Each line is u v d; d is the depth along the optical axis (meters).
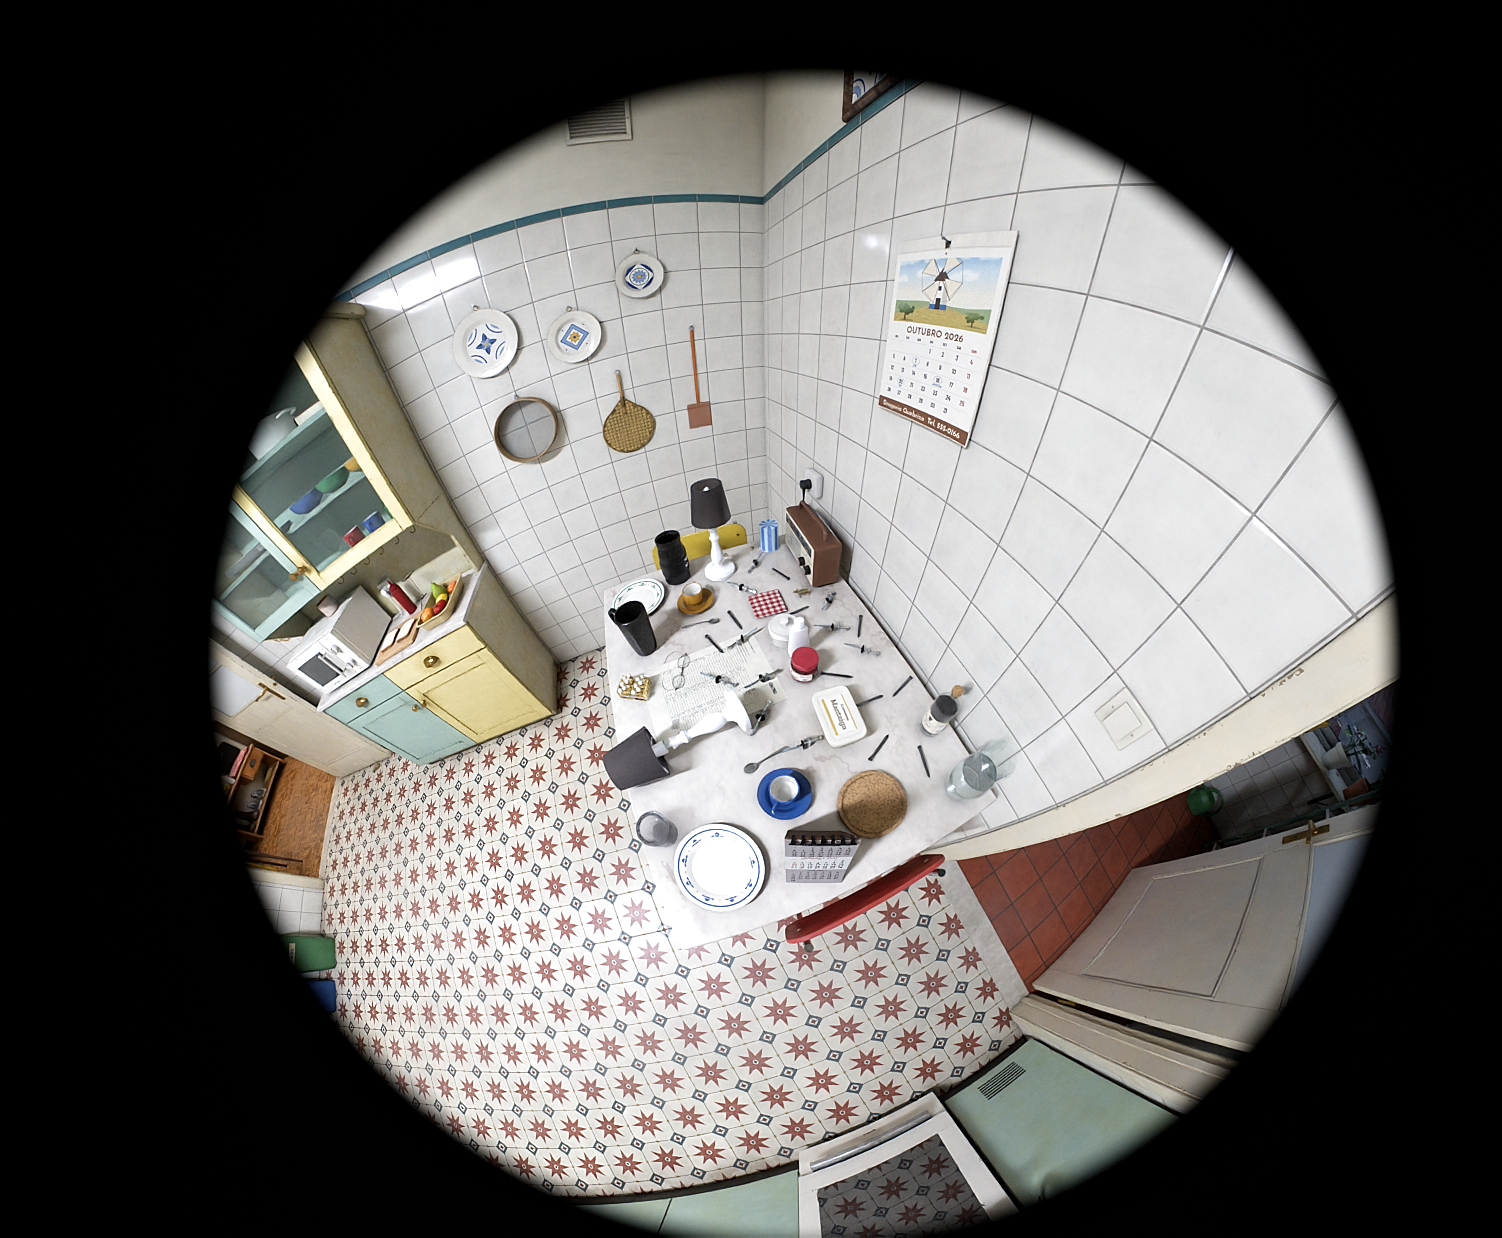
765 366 1.041
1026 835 0.626
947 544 0.652
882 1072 0.654
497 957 0.755
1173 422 0.169
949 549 0.652
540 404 0.765
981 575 0.595
